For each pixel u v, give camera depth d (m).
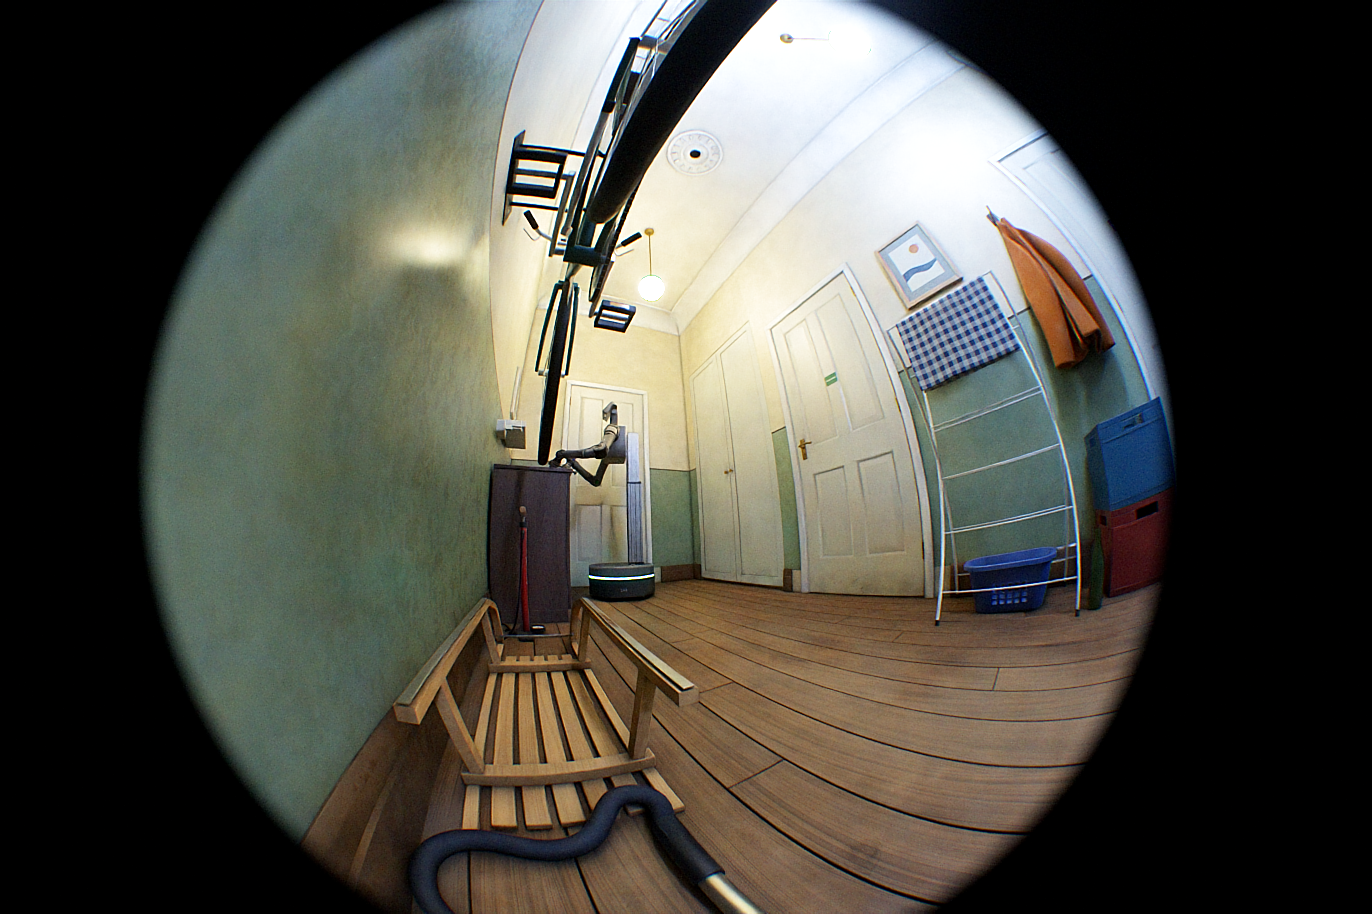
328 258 0.103
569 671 0.784
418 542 0.460
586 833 0.178
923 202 0.789
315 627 0.129
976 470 0.729
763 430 2.382
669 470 3.379
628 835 0.198
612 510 3.028
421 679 0.238
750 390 2.547
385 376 0.290
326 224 0.077
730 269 2.775
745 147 1.415
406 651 0.329
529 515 1.484
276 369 0.088
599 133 0.224
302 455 0.140
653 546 3.104
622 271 2.965
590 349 3.318
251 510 0.072
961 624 0.606
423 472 0.490
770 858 0.128
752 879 0.098
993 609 0.546
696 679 0.756
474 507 1.047
